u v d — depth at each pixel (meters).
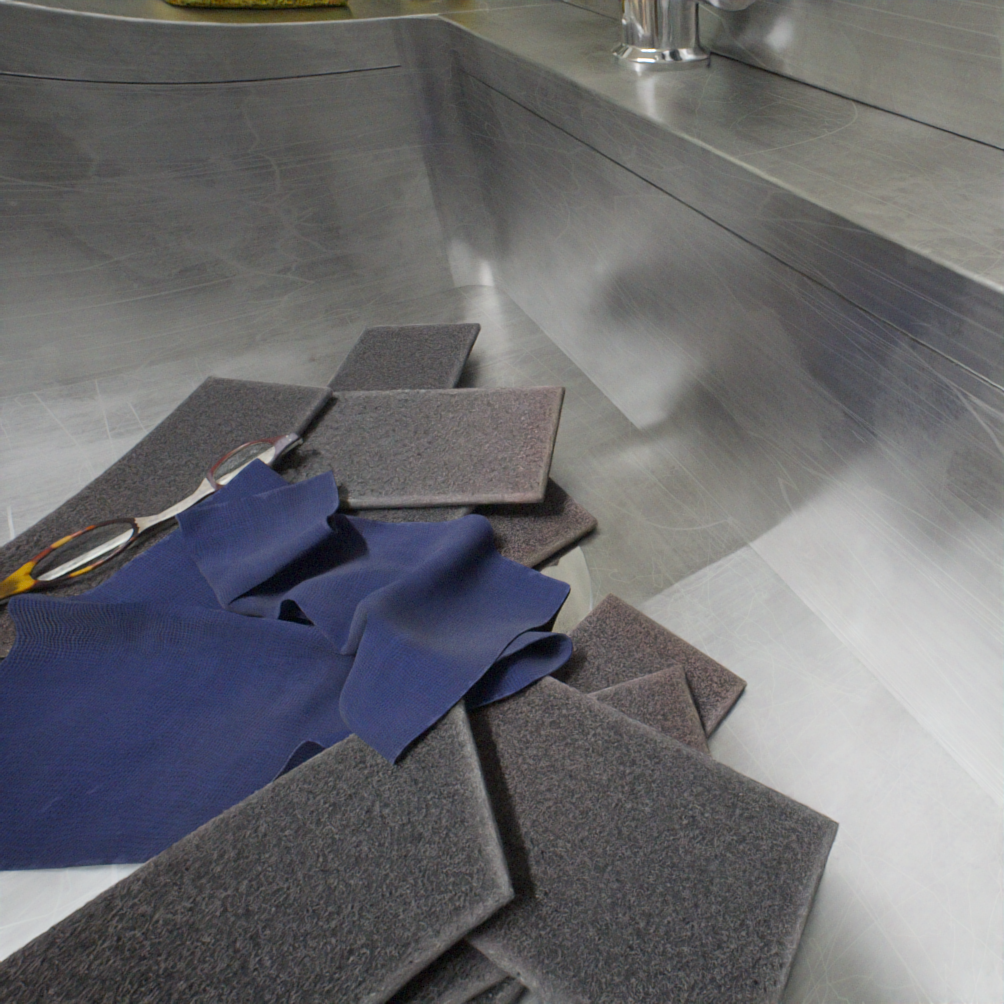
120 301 0.468
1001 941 0.244
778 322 0.284
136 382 0.480
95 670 0.303
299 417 0.390
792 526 0.333
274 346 0.518
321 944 0.218
